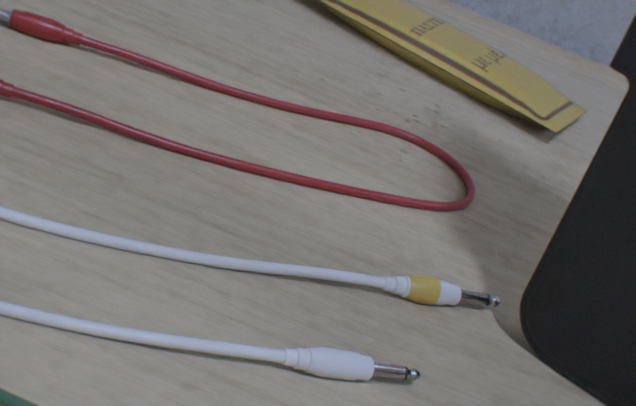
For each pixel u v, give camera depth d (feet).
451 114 1.696
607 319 1.216
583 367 1.238
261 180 1.372
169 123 1.407
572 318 1.234
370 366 1.124
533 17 2.118
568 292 1.230
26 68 1.398
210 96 1.495
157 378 1.042
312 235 1.314
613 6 2.091
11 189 1.194
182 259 1.188
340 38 1.782
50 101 1.324
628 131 1.168
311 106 1.568
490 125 1.711
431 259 1.358
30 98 1.320
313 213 1.352
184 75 1.495
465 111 1.721
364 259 1.310
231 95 1.512
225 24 1.684
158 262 1.179
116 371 1.031
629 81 1.160
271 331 1.150
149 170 1.309
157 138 1.348
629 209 1.182
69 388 0.995
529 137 1.723
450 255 1.379
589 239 1.208
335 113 1.550
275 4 1.803
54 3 1.558
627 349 1.212
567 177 1.657
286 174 1.383
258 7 1.772
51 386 0.990
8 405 0.940
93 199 1.228
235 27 1.687
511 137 1.701
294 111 1.532
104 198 1.237
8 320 1.037
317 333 1.172
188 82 1.506
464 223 1.452
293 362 1.102
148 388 1.028
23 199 1.188
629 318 1.204
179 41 1.591
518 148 1.679
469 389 1.182
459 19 2.018
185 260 1.190
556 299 1.238
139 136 1.344
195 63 1.555
